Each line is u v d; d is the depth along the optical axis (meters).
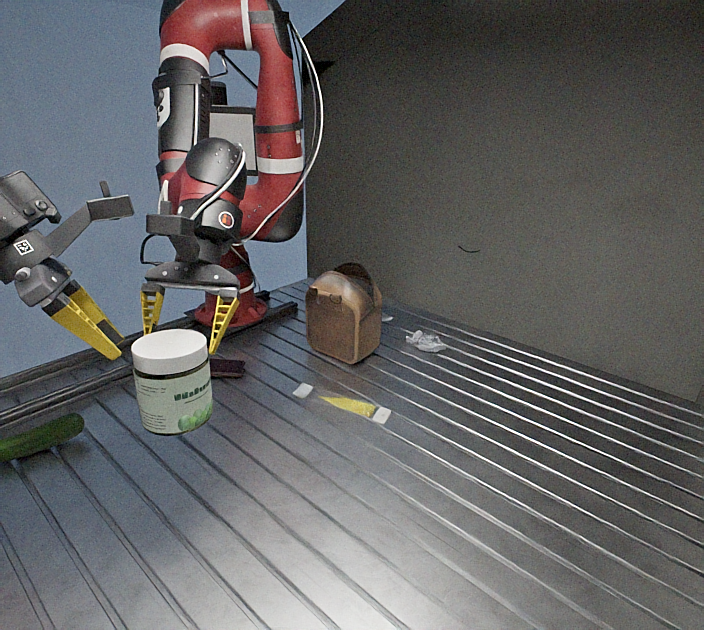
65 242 0.476
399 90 2.714
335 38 2.868
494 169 2.517
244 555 0.634
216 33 0.846
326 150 3.205
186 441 0.853
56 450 0.828
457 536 0.675
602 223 2.272
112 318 2.515
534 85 2.258
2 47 1.824
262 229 1.041
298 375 1.068
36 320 2.206
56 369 1.022
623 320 2.359
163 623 0.547
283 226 1.042
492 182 2.548
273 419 0.914
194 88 0.795
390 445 0.854
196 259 0.602
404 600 0.584
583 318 2.482
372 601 0.588
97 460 0.792
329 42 2.904
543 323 2.633
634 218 2.179
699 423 0.951
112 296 2.480
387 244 3.143
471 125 2.516
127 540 0.659
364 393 1.009
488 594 0.607
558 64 2.166
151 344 0.554
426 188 2.816
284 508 0.711
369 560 0.634
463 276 2.857
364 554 0.642
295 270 3.642
